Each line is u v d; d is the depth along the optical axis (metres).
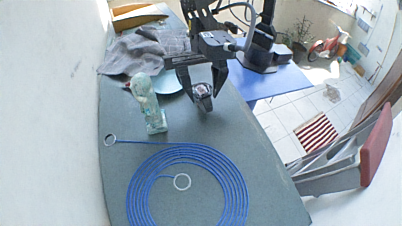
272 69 0.605
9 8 0.063
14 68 0.110
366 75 1.904
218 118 0.369
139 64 0.475
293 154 1.148
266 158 0.309
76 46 0.344
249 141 0.333
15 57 0.109
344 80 1.723
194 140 0.339
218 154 0.319
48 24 0.194
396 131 0.180
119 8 0.812
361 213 0.117
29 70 0.148
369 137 0.197
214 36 0.205
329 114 1.362
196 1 0.222
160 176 0.292
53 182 0.159
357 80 1.763
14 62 0.108
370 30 1.334
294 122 1.324
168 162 0.310
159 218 0.249
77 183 0.222
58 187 0.166
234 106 0.388
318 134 1.225
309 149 1.150
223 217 0.248
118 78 0.463
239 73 0.600
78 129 0.293
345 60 2.022
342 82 1.690
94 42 0.509
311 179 0.371
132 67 0.464
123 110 0.390
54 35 0.224
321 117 1.333
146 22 0.711
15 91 0.114
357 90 1.610
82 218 0.187
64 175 0.194
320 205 0.305
